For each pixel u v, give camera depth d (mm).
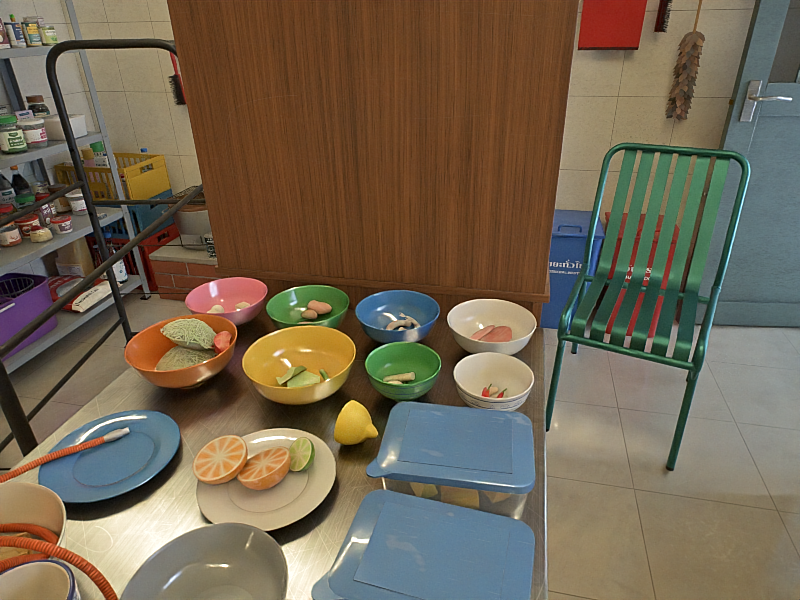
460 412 669
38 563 441
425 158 943
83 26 2763
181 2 914
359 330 1005
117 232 2842
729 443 1845
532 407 799
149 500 657
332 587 467
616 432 1904
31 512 589
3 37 2001
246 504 641
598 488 1681
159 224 1575
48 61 1807
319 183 1010
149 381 806
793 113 2077
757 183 2224
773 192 2235
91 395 2149
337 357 874
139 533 615
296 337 890
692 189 1906
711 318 1698
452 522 522
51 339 2304
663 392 2098
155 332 903
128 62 2798
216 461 660
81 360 1984
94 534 615
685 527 1548
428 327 911
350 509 640
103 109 2955
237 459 656
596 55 2311
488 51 844
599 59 2315
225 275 1157
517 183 928
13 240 2233
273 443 724
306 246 1079
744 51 2017
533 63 837
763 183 2221
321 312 1012
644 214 2490
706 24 2174
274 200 1047
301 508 624
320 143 974
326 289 1038
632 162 1994
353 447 732
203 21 921
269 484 638
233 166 1034
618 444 1851
